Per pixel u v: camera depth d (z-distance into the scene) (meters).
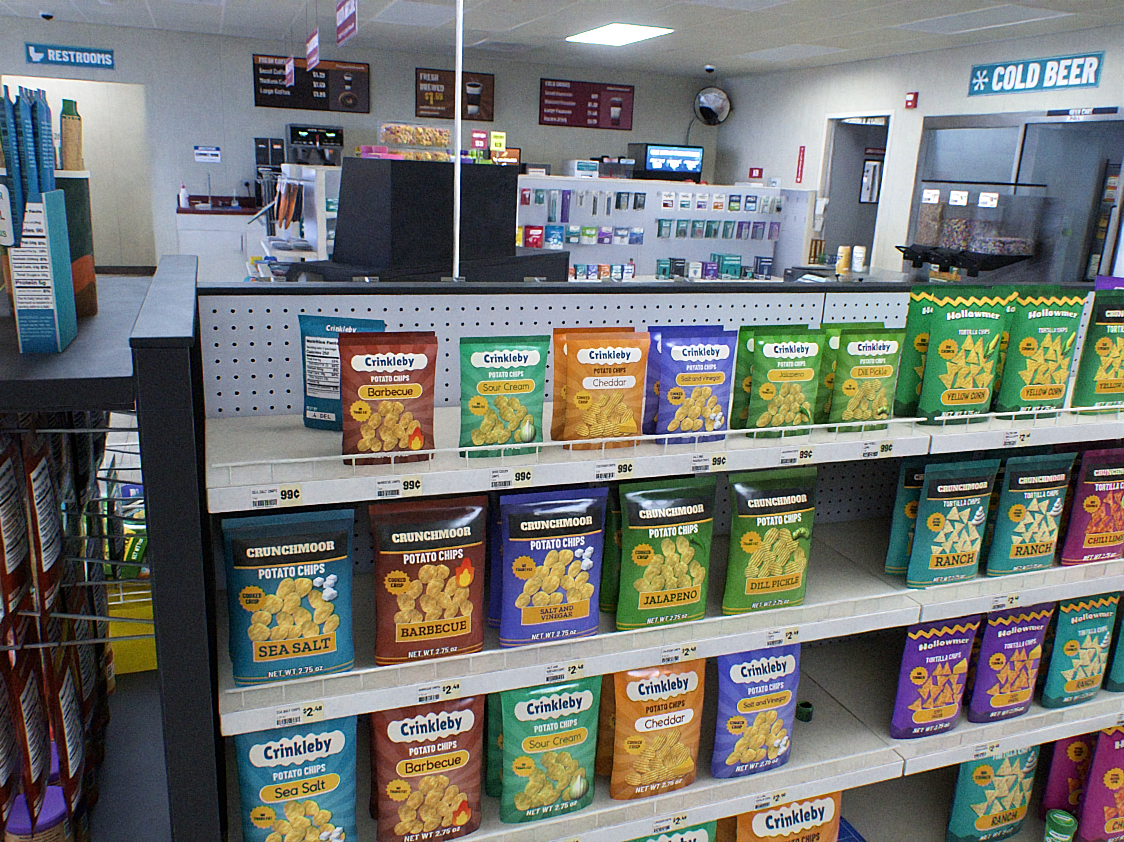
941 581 1.599
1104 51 6.721
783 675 1.509
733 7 6.676
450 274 3.838
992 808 1.897
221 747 2.016
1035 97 7.303
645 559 1.364
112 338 1.160
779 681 1.506
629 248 7.110
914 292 1.553
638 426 1.347
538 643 1.342
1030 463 1.617
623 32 8.123
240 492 1.123
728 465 1.369
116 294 1.510
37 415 1.377
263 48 9.727
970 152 8.734
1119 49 6.618
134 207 10.992
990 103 7.722
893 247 8.907
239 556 1.161
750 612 1.468
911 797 2.079
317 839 1.267
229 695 1.189
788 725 1.534
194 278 1.431
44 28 9.007
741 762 1.514
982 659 1.680
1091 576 1.685
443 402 1.525
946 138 8.595
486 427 1.253
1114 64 6.660
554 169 11.197
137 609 1.949
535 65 10.779
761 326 1.436
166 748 1.099
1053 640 1.749
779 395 1.412
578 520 1.317
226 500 1.120
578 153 11.249
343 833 1.287
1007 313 1.623
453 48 9.841
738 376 1.446
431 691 1.246
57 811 1.276
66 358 1.040
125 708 1.799
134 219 11.027
